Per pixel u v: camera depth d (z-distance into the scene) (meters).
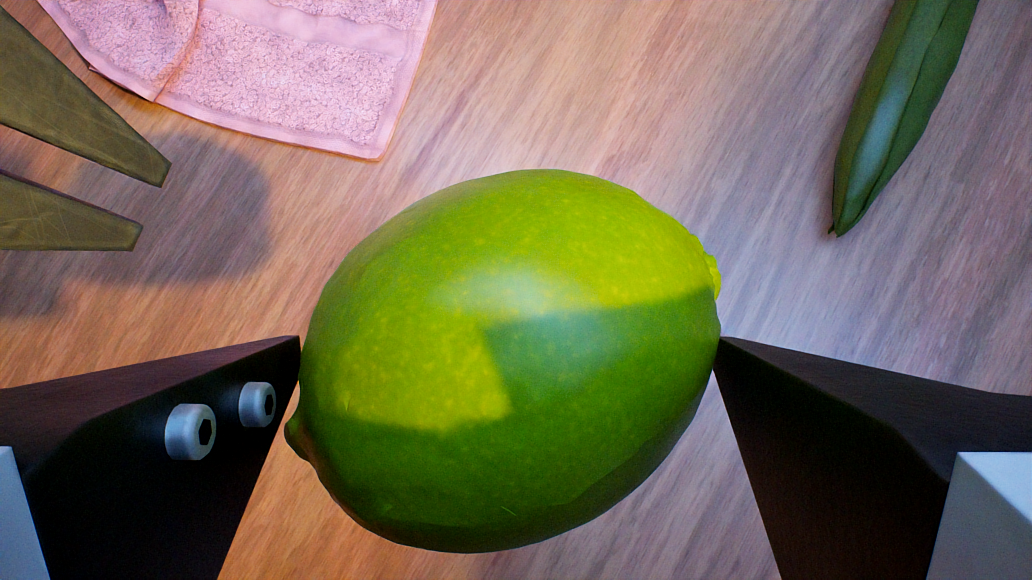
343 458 0.088
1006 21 0.331
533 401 0.082
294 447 0.104
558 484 0.086
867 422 0.061
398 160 0.334
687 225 0.318
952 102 0.323
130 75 0.335
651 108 0.332
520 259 0.086
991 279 0.304
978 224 0.310
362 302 0.090
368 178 0.333
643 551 0.289
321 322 0.096
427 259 0.089
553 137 0.332
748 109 0.329
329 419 0.089
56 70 0.052
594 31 0.343
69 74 0.053
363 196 0.331
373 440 0.085
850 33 0.334
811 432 0.073
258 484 0.304
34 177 0.344
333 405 0.088
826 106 0.327
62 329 0.326
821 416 0.070
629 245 0.091
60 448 0.054
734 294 0.310
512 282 0.084
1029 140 0.317
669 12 0.343
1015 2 0.333
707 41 0.338
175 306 0.325
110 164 0.057
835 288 0.308
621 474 0.091
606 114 0.333
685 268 0.096
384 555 0.295
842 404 0.065
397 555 0.294
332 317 0.094
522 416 0.082
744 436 0.095
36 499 0.051
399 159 0.334
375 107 0.336
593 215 0.092
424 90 0.341
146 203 0.337
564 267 0.086
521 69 0.341
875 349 0.301
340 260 0.325
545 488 0.086
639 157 0.327
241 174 0.338
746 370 0.095
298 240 0.328
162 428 0.069
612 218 0.093
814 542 0.072
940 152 0.318
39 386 0.071
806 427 0.074
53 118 0.053
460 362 0.082
